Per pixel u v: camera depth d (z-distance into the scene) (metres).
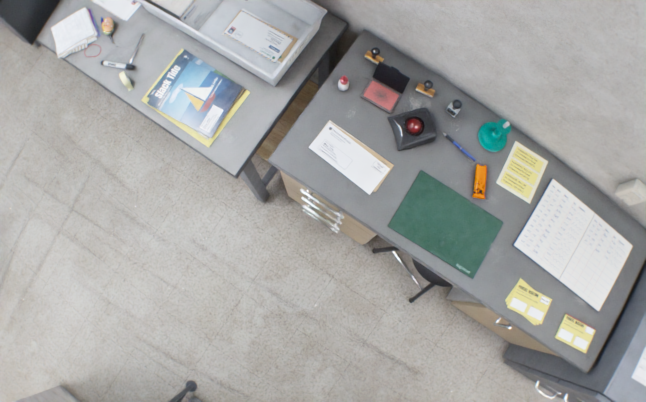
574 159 1.564
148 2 1.659
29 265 2.480
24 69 2.655
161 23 1.724
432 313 2.455
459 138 1.640
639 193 1.375
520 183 1.615
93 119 2.603
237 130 1.662
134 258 2.491
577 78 1.192
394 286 2.475
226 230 2.514
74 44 1.692
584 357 1.527
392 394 2.393
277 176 2.556
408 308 2.459
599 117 1.268
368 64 1.677
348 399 2.390
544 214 1.591
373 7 1.534
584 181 1.620
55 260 2.485
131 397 2.381
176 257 2.493
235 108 1.670
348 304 2.462
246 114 1.670
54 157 2.571
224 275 2.481
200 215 2.525
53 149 2.578
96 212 2.525
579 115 1.331
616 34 0.951
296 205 2.534
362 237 2.160
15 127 2.599
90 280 2.471
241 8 1.727
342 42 1.903
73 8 1.740
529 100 1.448
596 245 1.575
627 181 1.437
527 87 1.394
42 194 2.539
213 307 2.457
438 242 1.584
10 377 2.381
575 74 1.184
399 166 1.624
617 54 1.004
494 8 1.172
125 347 2.421
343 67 1.675
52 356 2.406
